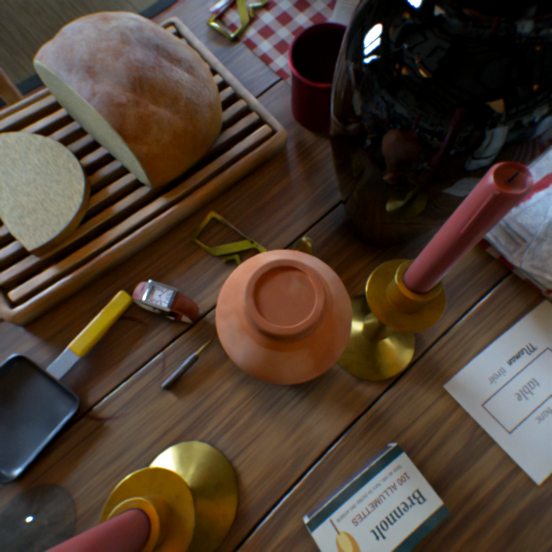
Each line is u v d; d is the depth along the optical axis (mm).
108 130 443
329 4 635
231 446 427
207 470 407
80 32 461
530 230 481
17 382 452
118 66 434
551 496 412
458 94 257
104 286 490
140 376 453
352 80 293
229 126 556
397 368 445
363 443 427
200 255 502
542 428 431
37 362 461
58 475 423
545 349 457
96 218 489
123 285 490
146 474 294
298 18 628
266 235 510
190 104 450
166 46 457
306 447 426
